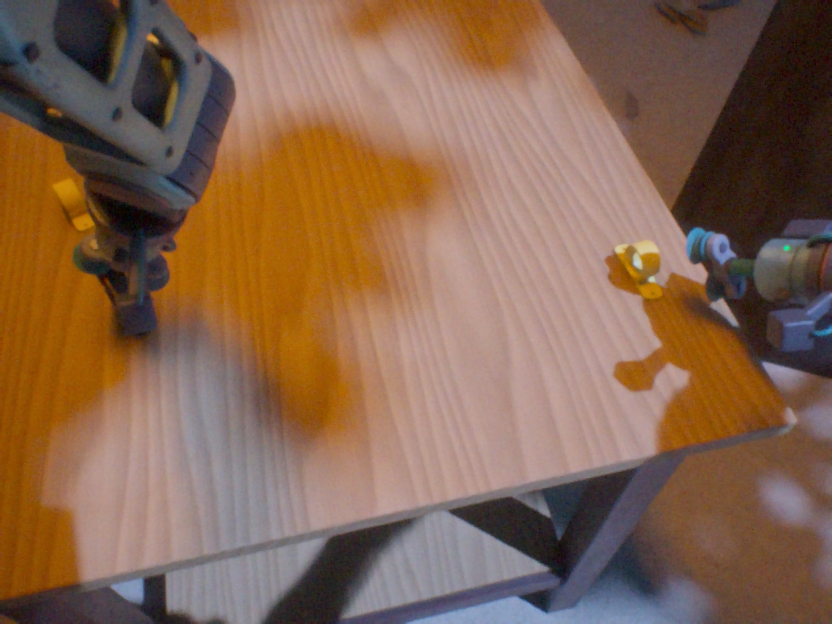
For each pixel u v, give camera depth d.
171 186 0.365
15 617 0.705
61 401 0.640
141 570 0.556
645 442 0.614
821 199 1.321
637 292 0.710
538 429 0.622
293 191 0.795
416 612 1.100
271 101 0.888
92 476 0.598
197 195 0.386
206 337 0.680
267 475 0.598
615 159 0.824
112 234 0.496
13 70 0.205
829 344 1.532
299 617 1.080
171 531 0.570
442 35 0.970
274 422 0.627
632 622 1.282
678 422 0.626
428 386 0.648
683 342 0.675
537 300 0.705
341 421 0.627
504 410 0.633
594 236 0.754
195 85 0.339
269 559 1.131
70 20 0.234
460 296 0.708
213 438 0.618
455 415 0.630
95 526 0.573
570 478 0.609
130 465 0.603
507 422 0.626
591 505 0.940
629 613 1.291
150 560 0.557
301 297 0.708
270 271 0.727
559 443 0.614
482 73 0.920
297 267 0.730
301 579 1.112
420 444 0.614
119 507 0.582
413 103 0.885
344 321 0.690
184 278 0.722
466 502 0.598
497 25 0.984
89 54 0.254
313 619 1.078
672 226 0.762
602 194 0.791
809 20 1.225
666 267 0.729
